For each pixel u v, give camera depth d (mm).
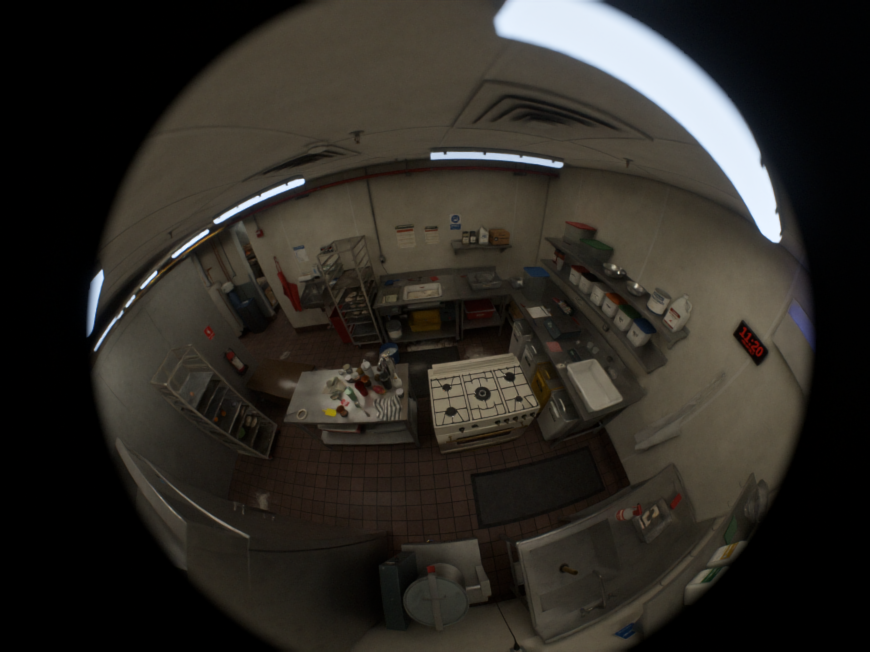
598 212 1763
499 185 2511
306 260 2831
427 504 1687
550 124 489
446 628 493
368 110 399
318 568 460
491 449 2120
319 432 2240
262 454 1708
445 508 1656
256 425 1772
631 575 431
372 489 1779
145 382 588
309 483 1731
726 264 575
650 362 1258
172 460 666
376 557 999
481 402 1644
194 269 1388
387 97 333
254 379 2310
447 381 1816
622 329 1530
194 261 2534
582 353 1901
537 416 2384
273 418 2311
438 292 3096
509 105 415
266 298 4001
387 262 3121
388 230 2781
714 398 717
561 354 1986
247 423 1731
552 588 667
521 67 189
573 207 2149
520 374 1839
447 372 1877
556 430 1813
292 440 2107
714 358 750
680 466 894
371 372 1828
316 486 1719
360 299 2739
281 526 645
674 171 497
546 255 3053
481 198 2626
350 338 3433
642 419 1454
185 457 880
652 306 1183
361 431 2060
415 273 3251
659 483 881
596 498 1524
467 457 2065
